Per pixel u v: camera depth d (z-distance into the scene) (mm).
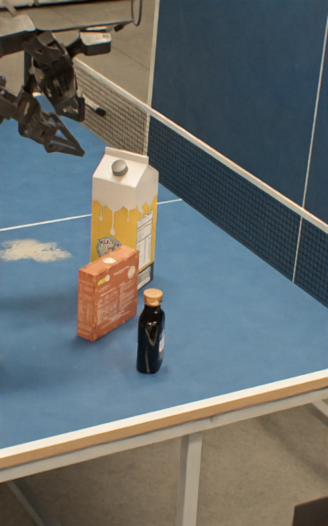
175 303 2543
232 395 2257
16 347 2365
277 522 3221
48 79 2263
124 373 2304
